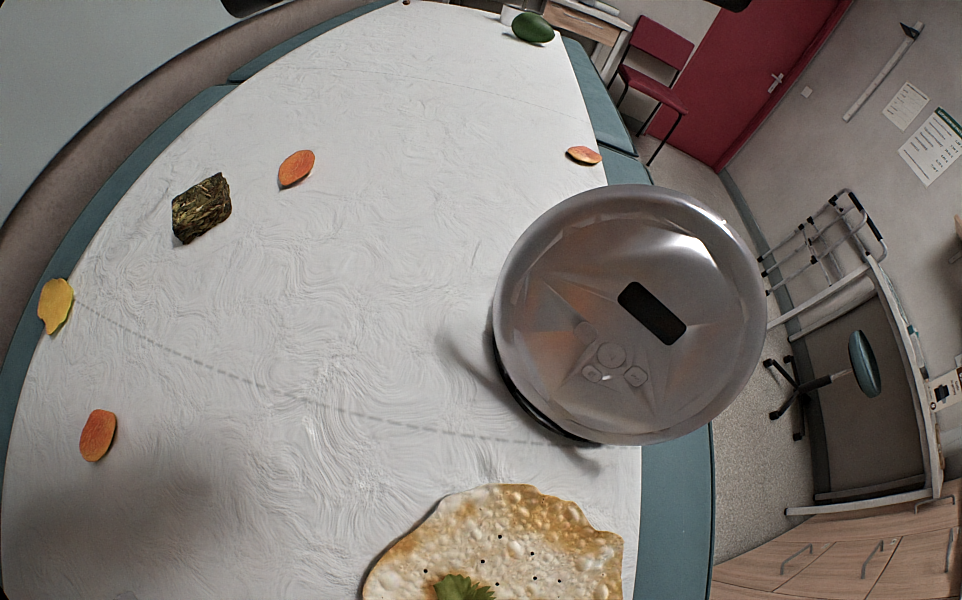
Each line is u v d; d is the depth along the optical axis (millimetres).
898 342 508
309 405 136
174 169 183
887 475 501
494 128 295
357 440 135
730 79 1501
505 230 224
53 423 62
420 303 180
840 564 265
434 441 144
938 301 424
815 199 1233
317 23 473
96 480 66
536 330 138
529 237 128
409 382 156
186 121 217
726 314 99
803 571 334
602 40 1241
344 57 336
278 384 137
